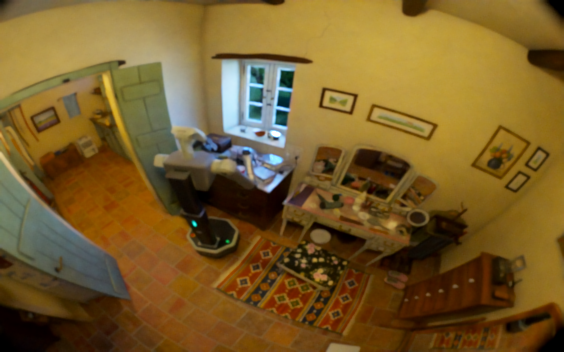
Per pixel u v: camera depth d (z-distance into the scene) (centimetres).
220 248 174.1
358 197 162.9
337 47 108.0
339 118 146.7
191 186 113.8
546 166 66.4
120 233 193.9
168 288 149.1
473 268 83.2
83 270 92.6
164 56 126.0
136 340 89.8
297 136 177.0
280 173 180.9
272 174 171.5
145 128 141.0
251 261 187.6
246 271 177.0
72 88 235.2
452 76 83.2
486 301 51.2
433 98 100.6
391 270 174.1
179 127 103.0
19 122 165.4
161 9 89.5
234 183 182.0
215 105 195.4
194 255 187.0
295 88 145.6
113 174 283.5
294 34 112.6
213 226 195.4
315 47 114.5
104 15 60.5
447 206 143.8
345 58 111.6
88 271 98.1
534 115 58.6
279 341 113.2
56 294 74.3
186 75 158.0
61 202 212.9
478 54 62.0
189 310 132.6
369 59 104.6
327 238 215.1
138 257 172.4
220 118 205.0
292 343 111.4
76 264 89.0
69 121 265.2
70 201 218.7
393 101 117.2
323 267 144.0
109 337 82.0
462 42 62.9
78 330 73.1
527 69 43.9
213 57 153.9
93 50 74.9
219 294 152.5
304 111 156.6
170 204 211.4
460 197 131.7
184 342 101.3
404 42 84.4
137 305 124.5
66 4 30.7
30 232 57.7
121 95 110.2
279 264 149.4
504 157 90.6
